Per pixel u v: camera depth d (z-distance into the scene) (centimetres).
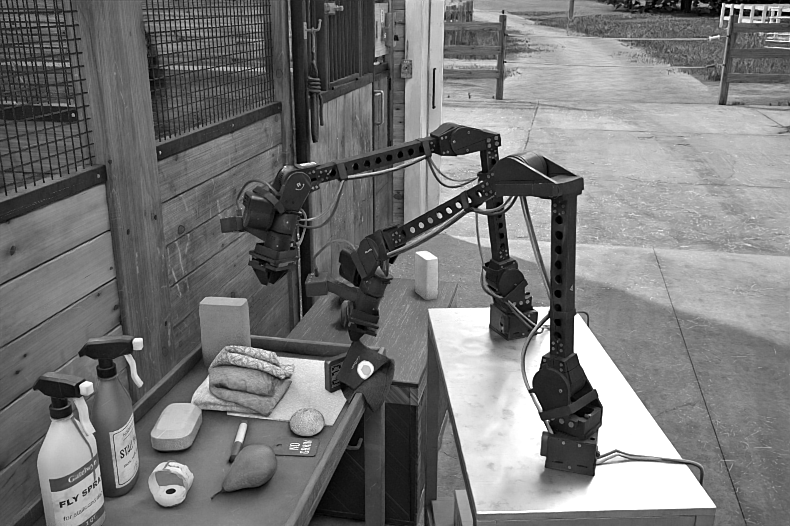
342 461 250.6
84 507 128.4
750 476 285.0
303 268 350.7
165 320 234.6
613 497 136.4
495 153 184.8
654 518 134.4
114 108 200.4
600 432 156.6
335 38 365.2
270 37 312.6
